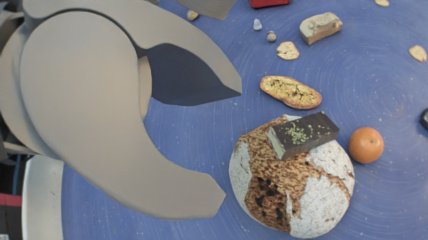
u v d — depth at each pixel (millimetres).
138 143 65
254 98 430
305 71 415
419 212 209
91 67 56
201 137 433
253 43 499
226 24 568
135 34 67
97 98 56
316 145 241
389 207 243
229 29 553
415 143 262
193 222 358
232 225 333
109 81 60
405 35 350
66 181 524
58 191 509
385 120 307
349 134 327
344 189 225
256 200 265
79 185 497
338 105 357
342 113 348
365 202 267
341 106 354
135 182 63
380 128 306
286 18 502
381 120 311
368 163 292
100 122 57
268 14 531
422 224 196
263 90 419
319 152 244
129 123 64
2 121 59
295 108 380
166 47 82
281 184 241
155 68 107
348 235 255
